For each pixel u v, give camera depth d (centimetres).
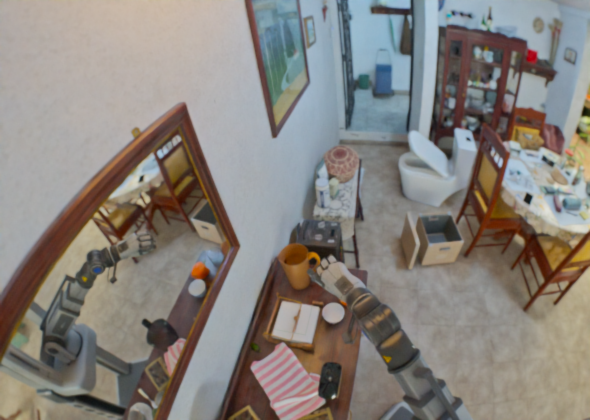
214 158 72.7
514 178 154.9
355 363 88.2
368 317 51.4
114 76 36.3
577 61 138.3
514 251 196.4
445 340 159.0
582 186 139.0
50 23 21.0
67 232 29.7
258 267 110.0
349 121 355.9
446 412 39.7
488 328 155.5
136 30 38.0
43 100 24.4
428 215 214.3
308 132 180.1
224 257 79.3
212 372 74.8
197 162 61.7
